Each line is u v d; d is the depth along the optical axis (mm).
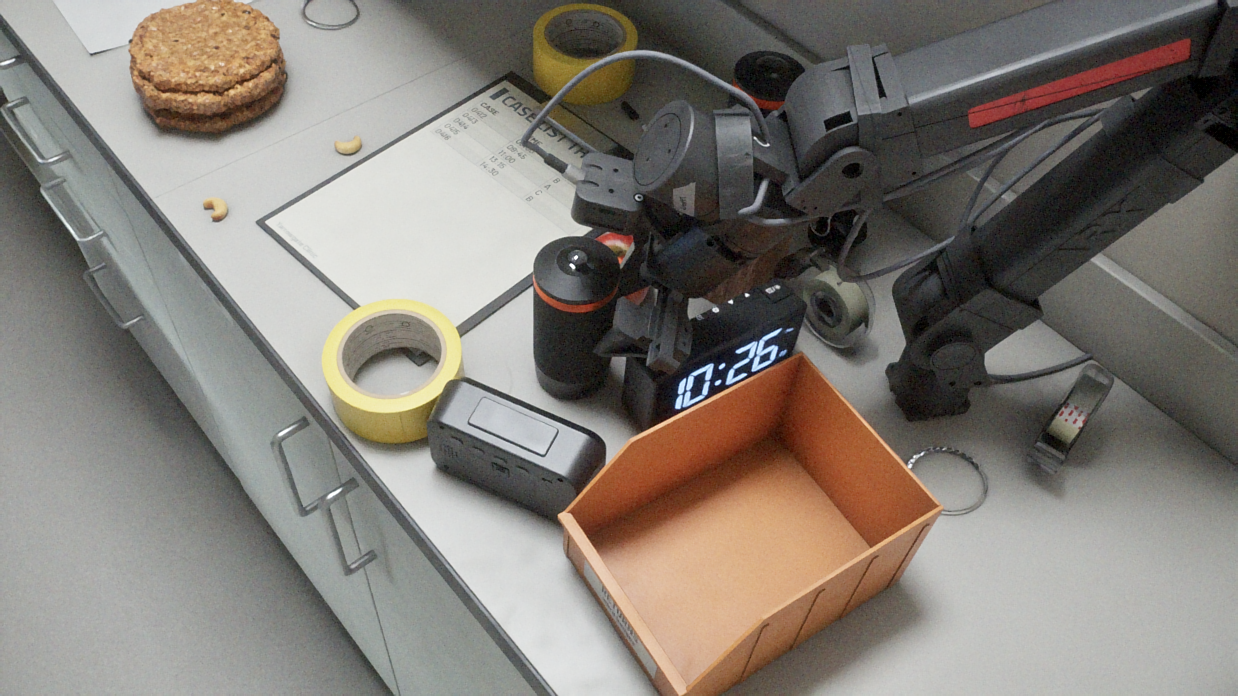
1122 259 871
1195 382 856
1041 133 871
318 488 1125
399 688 1429
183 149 1022
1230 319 822
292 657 1641
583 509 752
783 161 661
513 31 1163
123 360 1961
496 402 770
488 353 894
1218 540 823
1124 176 673
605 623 754
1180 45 590
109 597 1683
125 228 1274
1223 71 601
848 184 644
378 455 827
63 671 1608
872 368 907
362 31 1148
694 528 799
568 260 775
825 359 910
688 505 811
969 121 625
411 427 819
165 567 1719
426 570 902
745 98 639
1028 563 802
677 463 786
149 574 1710
